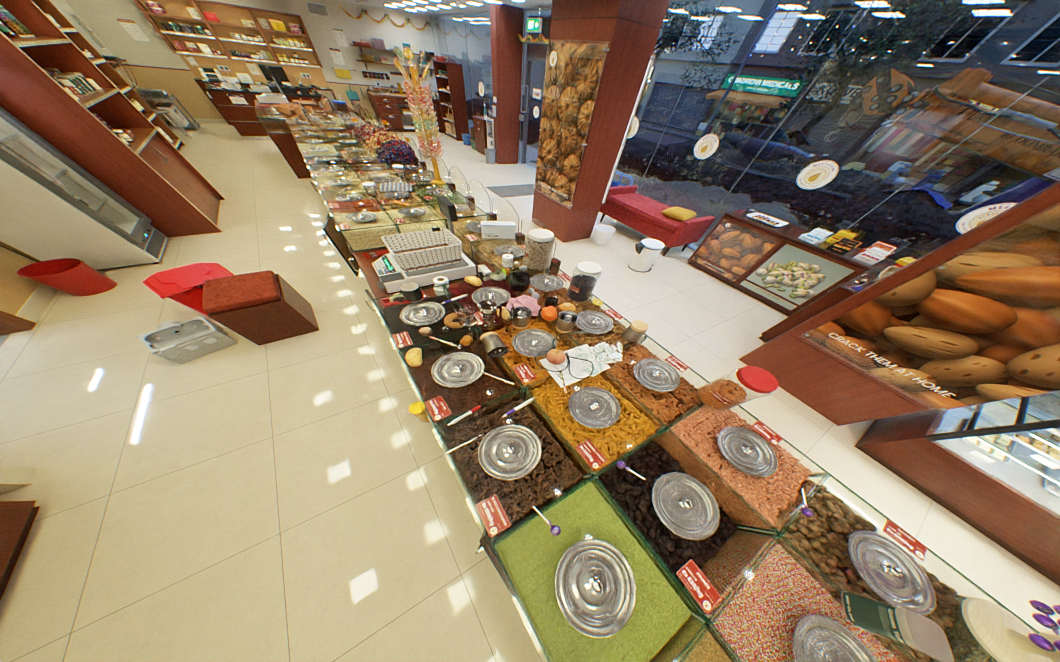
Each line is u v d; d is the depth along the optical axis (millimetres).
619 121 2517
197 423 1516
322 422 1590
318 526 1249
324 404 1669
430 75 7187
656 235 3480
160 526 1195
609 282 3002
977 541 1486
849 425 1952
